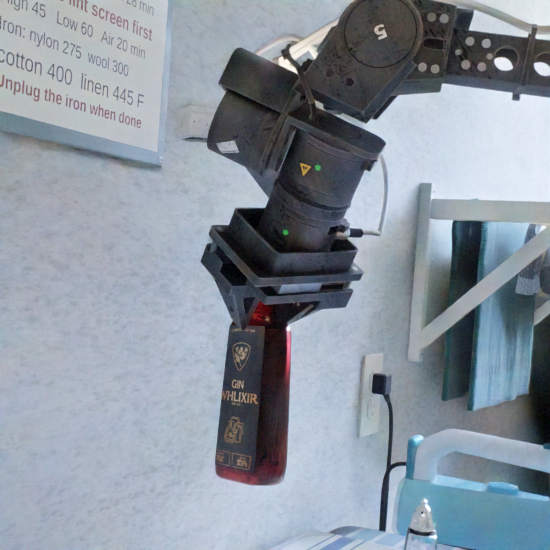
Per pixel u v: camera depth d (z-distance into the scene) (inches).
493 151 72.17
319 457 47.04
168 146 33.49
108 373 31.28
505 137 75.02
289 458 43.99
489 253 58.37
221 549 38.85
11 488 27.61
